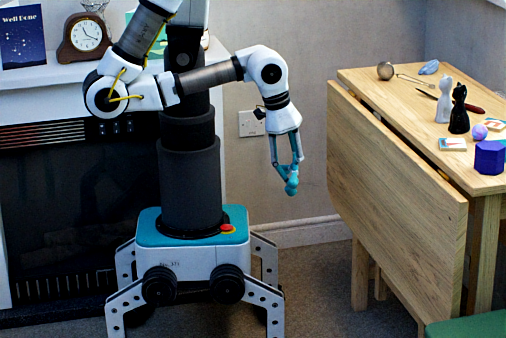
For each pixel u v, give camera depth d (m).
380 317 2.756
